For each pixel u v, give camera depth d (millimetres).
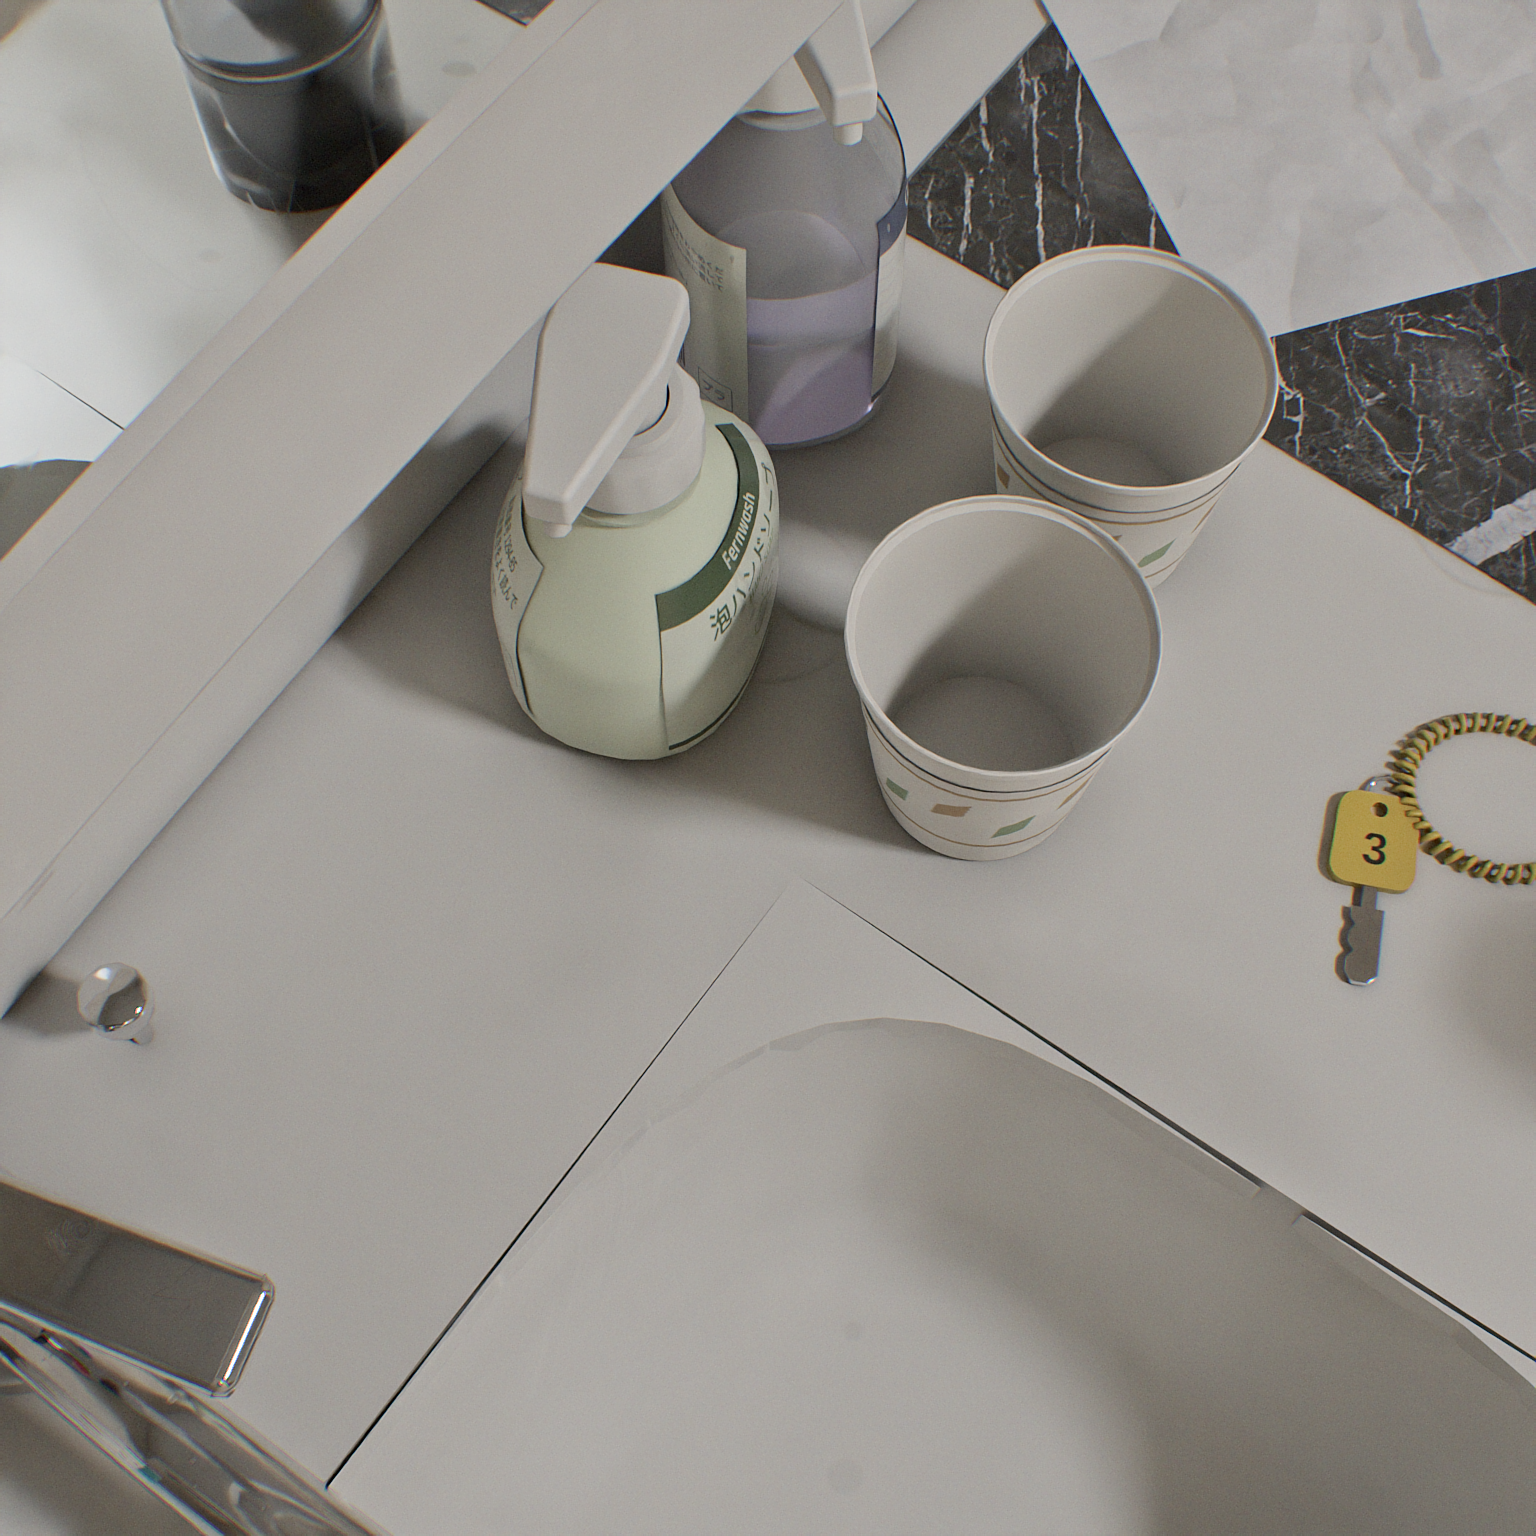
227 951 575
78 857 554
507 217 289
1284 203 669
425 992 571
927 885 583
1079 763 512
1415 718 603
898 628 566
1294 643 612
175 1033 566
